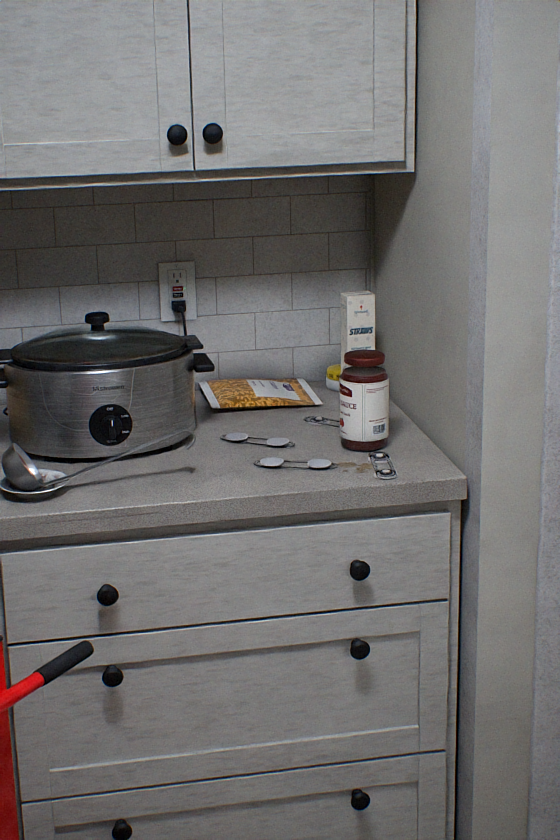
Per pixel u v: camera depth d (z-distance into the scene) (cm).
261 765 235.9
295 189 269.3
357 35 232.4
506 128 206.4
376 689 236.8
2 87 223.9
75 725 227.7
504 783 240.9
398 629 233.3
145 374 233.5
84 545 218.5
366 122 237.0
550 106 206.7
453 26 219.1
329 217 272.3
